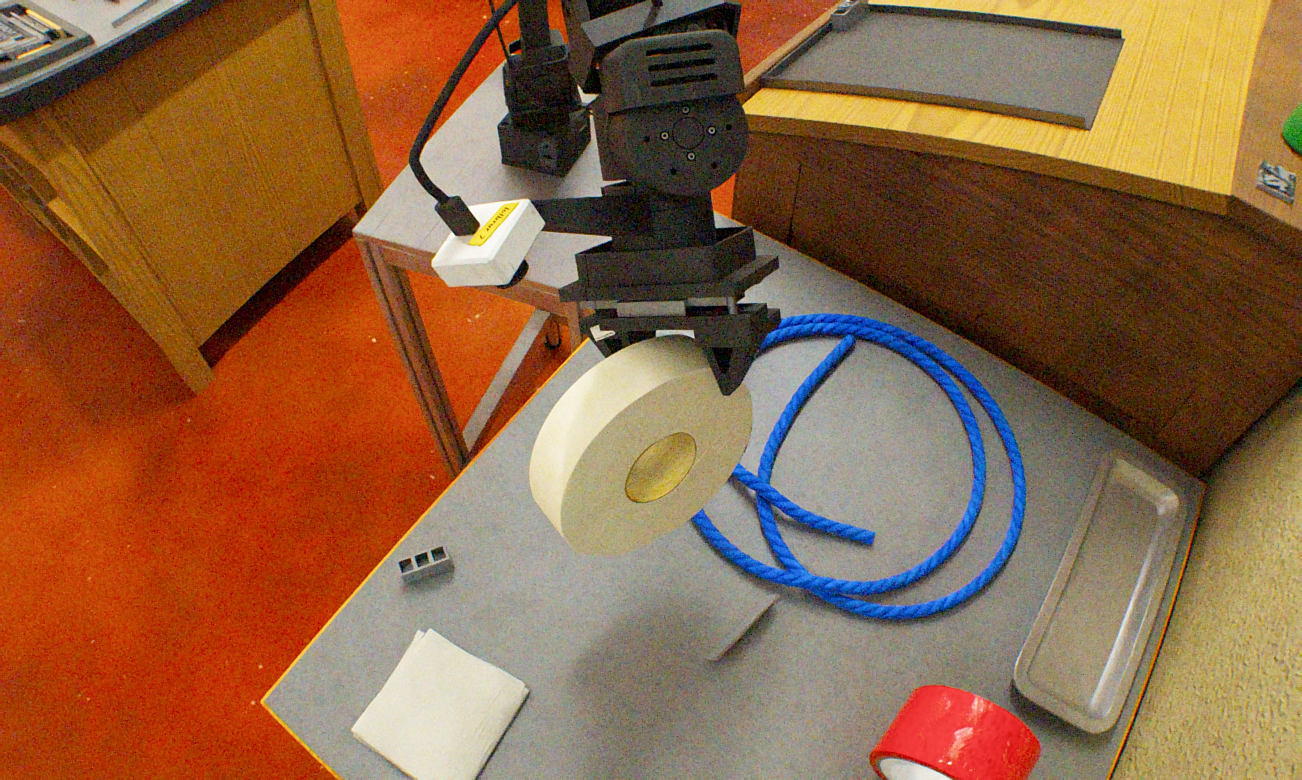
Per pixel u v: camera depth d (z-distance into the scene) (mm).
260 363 1822
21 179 1717
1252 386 575
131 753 1272
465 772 510
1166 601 584
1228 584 524
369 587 594
